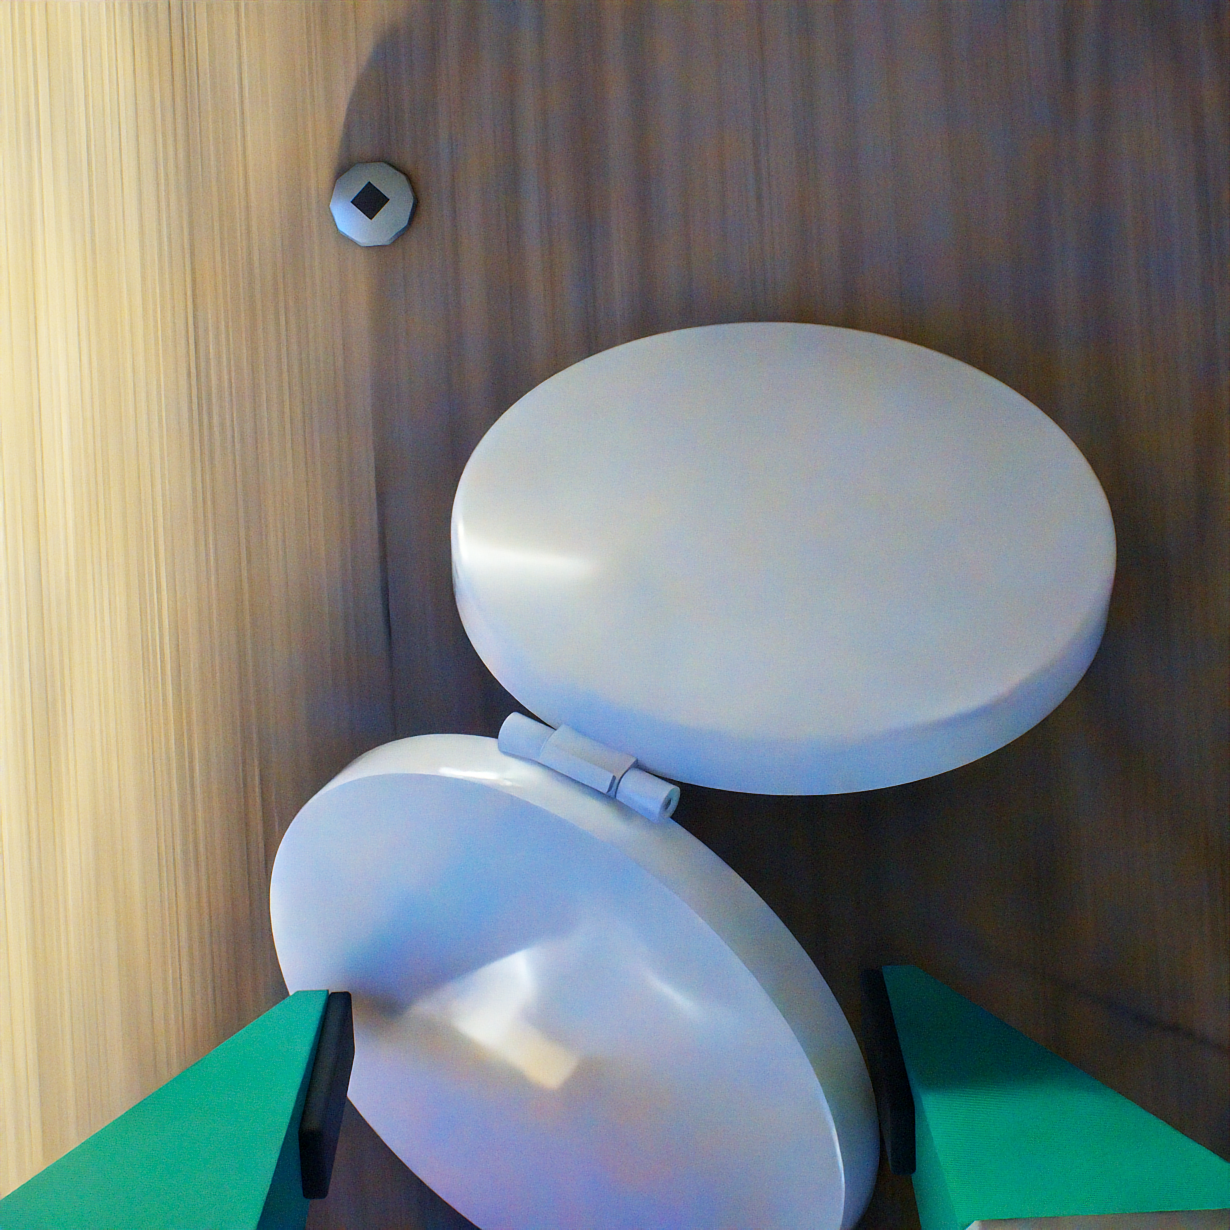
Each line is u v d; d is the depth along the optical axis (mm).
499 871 272
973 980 308
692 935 263
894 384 297
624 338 311
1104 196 308
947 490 285
